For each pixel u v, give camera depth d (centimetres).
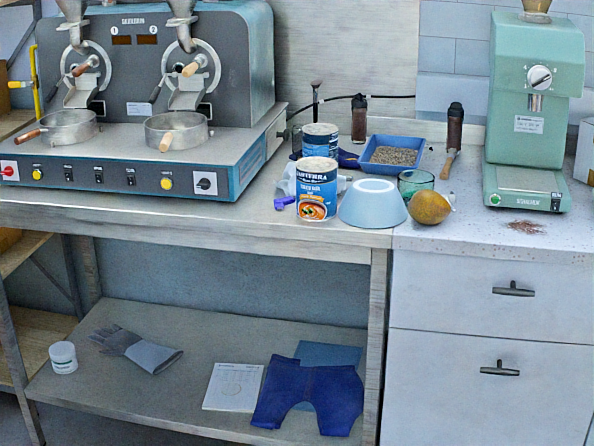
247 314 236.4
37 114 192.2
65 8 160.6
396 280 149.8
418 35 182.9
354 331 224.9
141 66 171.1
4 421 218.1
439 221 144.9
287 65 194.9
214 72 167.8
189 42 161.7
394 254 147.2
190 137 158.3
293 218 149.9
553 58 138.2
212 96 170.7
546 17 146.0
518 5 172.6
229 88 168.8
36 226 167.1
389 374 161.1
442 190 163.0
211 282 233.9
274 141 181.1
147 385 199.8
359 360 210.7
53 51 174.5
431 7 178.4
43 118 170.4
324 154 167.6
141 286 241.5
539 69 137.5
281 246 153.7
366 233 143.9
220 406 190.6
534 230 143.4
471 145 191.9
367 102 187.8
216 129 172.0
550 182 153.4
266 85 181.8
